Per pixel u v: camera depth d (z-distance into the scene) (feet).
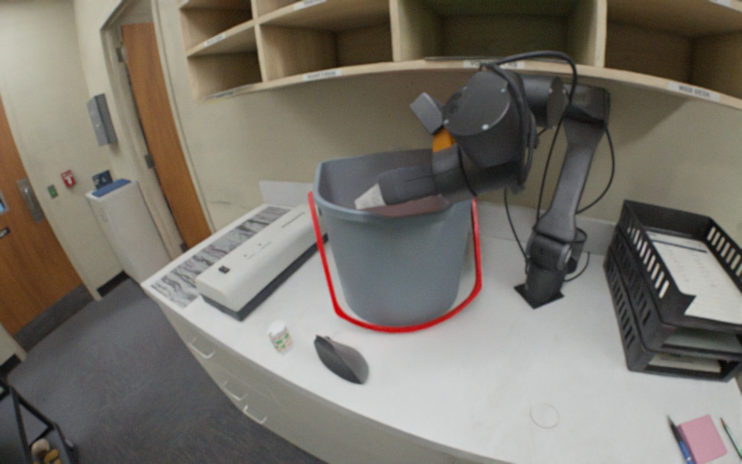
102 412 3.537
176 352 5.021
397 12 1.223
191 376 4.537
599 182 2.020
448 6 1.569
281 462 3.302
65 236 5.394
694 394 0.985
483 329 1.708
